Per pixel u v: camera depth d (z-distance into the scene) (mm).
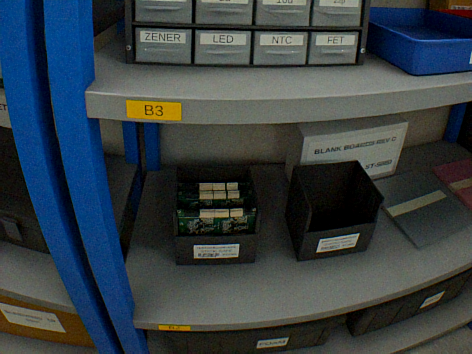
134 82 280
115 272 277
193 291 368
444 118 815
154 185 647
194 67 335
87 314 288
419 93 276
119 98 251
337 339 456
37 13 256
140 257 430
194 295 360
